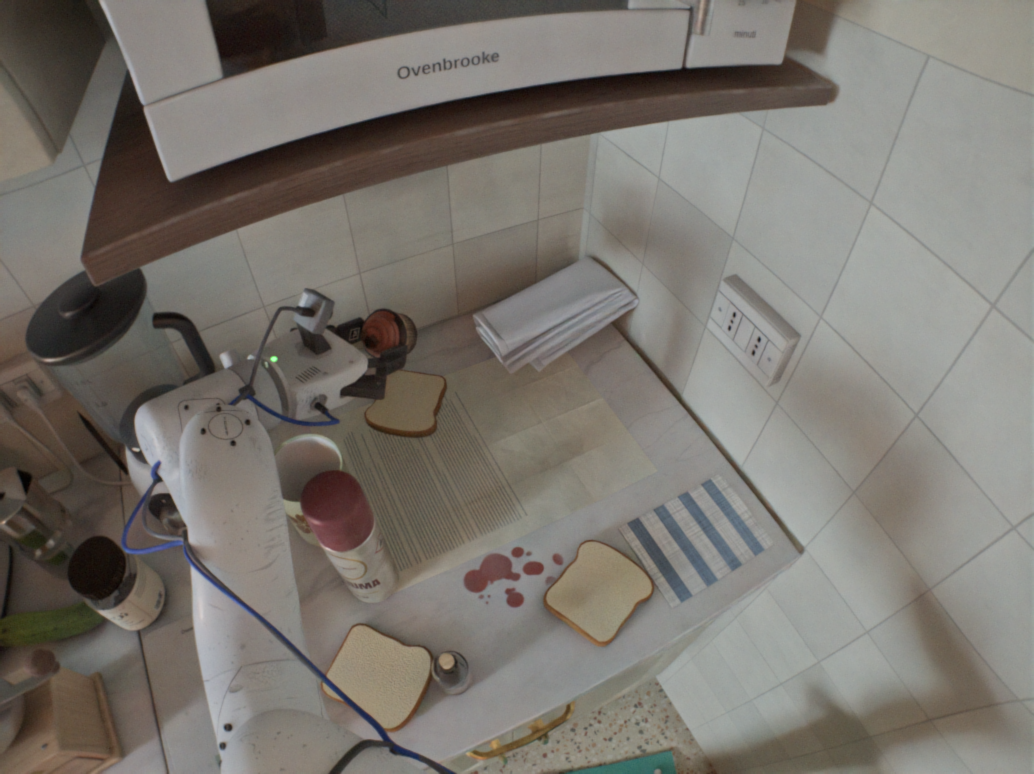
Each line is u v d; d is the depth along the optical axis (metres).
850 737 0.727
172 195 0.285
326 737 0.281
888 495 0.562
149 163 0.315
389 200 0.775
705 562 0.719
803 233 0.558
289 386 0.546
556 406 0.879
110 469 0.785
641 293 0.897
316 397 0.572
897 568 0.573
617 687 1.098
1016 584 0.423
